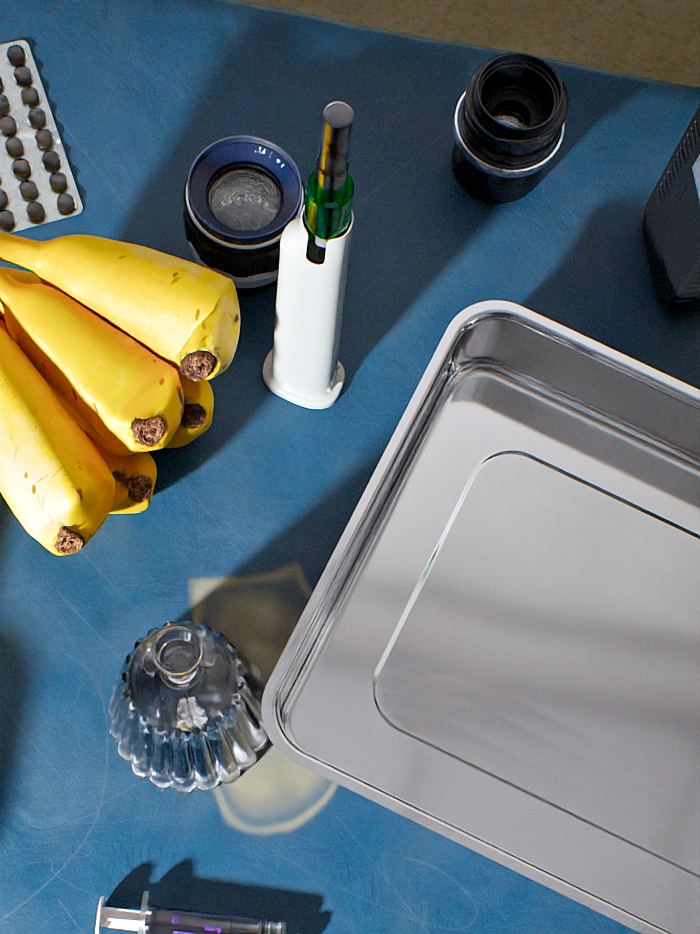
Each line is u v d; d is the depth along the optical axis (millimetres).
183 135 689
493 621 641
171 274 571
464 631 639
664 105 708
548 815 623
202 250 627
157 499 647
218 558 642
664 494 659
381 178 689
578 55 939
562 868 618
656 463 662
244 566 642
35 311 564
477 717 631
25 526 564
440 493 653
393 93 700
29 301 565
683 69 934
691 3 873
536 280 682
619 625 644
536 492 656
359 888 613
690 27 894
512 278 681
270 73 699
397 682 632
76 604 634
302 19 709
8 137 682
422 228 684
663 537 654
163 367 578
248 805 618
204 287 571
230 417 658
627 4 884
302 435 658
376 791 570
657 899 617
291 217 611
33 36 696
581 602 645
